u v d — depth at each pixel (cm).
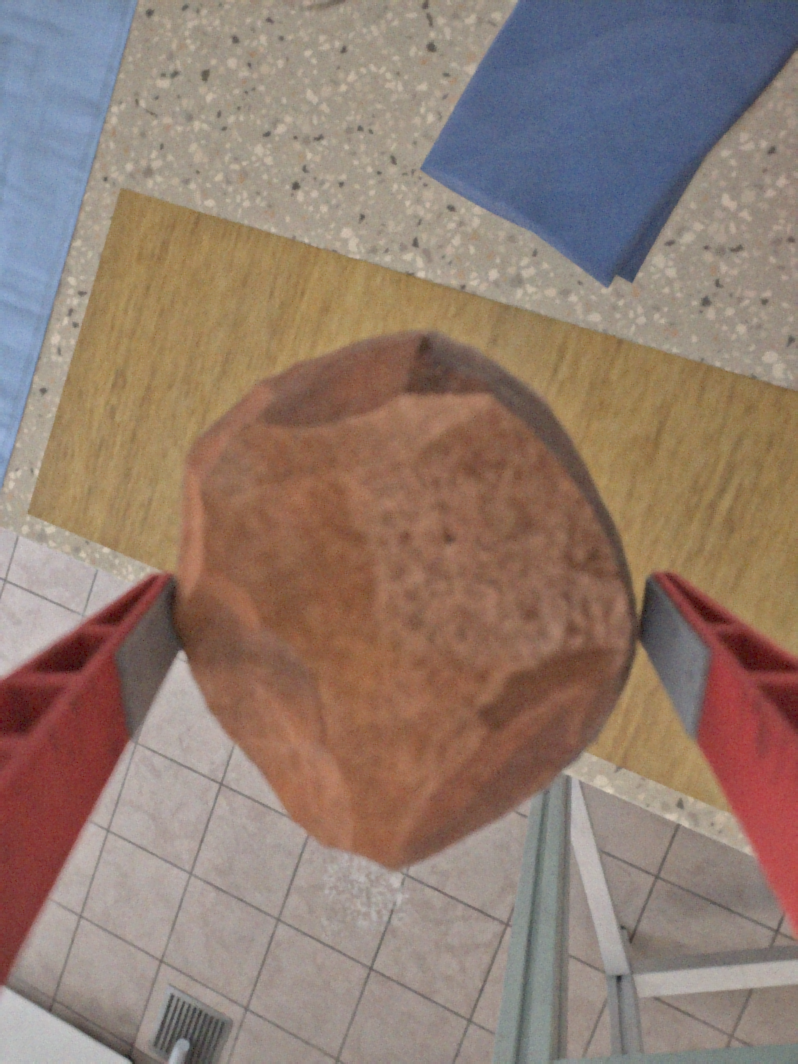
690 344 37.4
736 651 10.5
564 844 79.6
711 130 36.6
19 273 46.6
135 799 146.9
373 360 11.3
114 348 45.2
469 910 131.5
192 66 43.4
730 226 36.8
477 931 131.3
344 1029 137.9
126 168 44.6
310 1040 139.6
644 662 38.4
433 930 133.2
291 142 42.1
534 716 10.7
